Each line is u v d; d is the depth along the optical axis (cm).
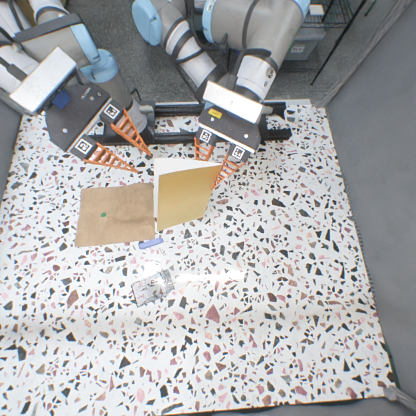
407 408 45.5
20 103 21.6
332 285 55.0
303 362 49.8
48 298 52.3
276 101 72.2
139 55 179.9
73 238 56.8
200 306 52.7
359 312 53.3
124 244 56.7
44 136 65.5
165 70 175.9
